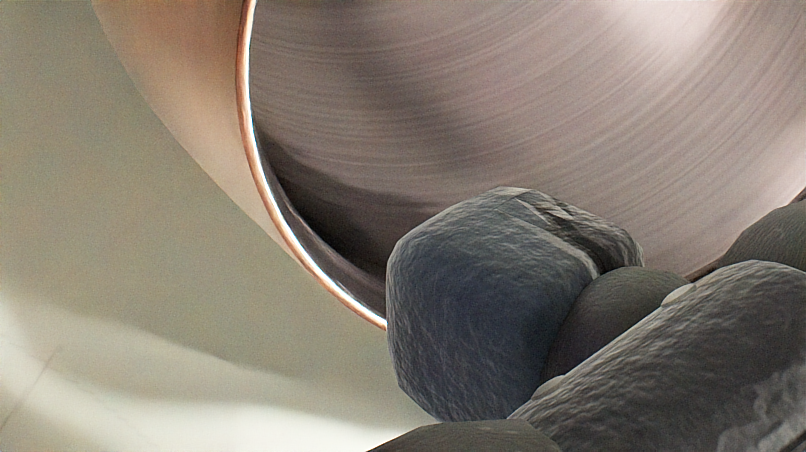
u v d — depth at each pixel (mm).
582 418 116
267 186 233
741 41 295
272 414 376
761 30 292
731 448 115
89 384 361
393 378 382
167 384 367
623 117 301
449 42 323
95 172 346
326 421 381
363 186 291
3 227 345
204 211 356
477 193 294
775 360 118
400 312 168
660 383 117
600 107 305
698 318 121
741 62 293
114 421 366
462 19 326
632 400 117
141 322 360
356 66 318
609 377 119
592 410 117
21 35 333
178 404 369
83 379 361
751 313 120
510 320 161
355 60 319
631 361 119
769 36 290
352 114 308
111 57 339
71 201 347
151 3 243
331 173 291
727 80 293
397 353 170
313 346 373
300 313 370
